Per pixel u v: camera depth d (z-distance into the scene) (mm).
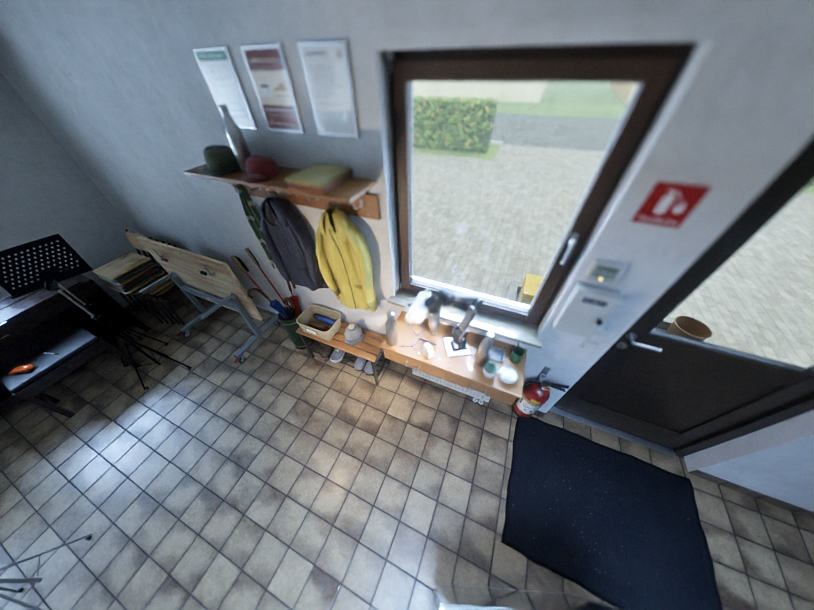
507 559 1585
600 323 1239
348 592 1507
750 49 642
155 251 2333
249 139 1467
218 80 1285
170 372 2577
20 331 2134
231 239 2285
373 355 2128
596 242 1093
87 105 1844
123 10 1247
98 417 2276
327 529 1705
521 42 796
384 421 2181
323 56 1028
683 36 671
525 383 1781
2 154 2120
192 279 2516
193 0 1092
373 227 1532
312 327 2313
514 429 2111
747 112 711
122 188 2465
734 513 1706
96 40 1431
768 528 1646
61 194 2471
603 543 1620
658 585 1488
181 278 2624
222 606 1481
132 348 2802
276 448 2058
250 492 1859
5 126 2094
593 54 817
